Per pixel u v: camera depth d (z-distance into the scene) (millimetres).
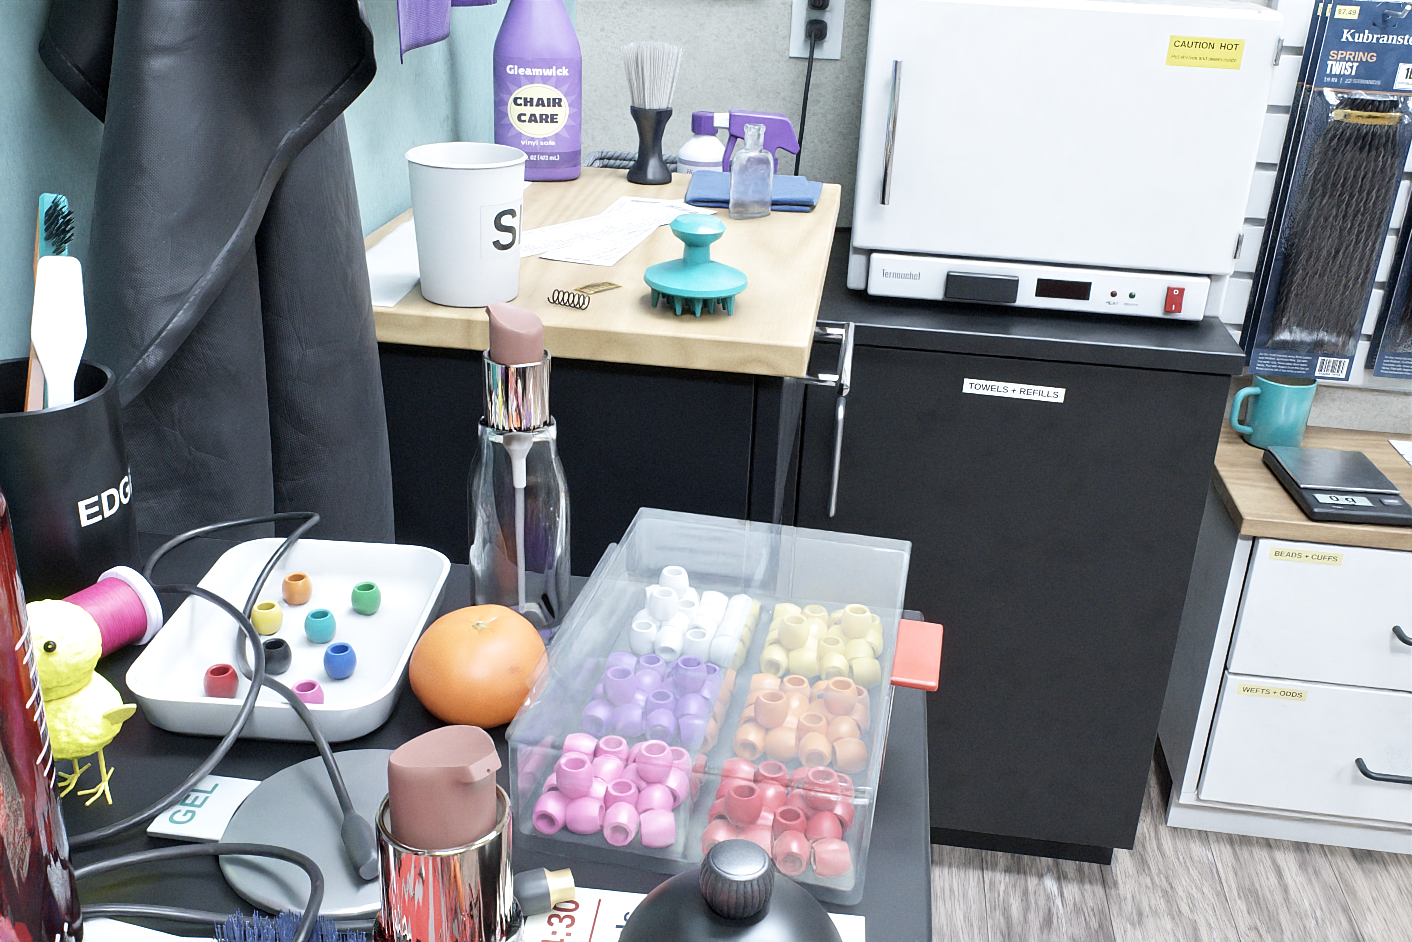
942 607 1614
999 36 1408
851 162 1877
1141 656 1604
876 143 1468
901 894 440
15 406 594
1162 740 1947
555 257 1066
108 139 646
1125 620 1588
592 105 1894
